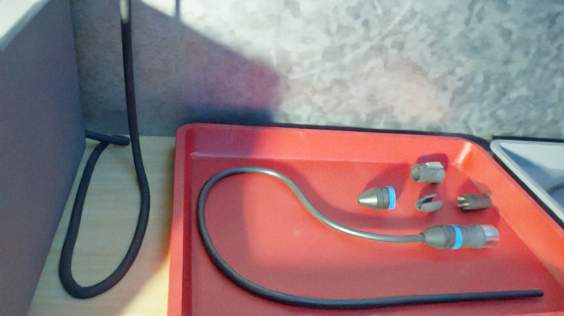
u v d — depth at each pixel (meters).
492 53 0.416
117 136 0.383
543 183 0.453
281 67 0.384
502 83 0.440
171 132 0.404
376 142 0.422
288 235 0.321
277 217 0.336
